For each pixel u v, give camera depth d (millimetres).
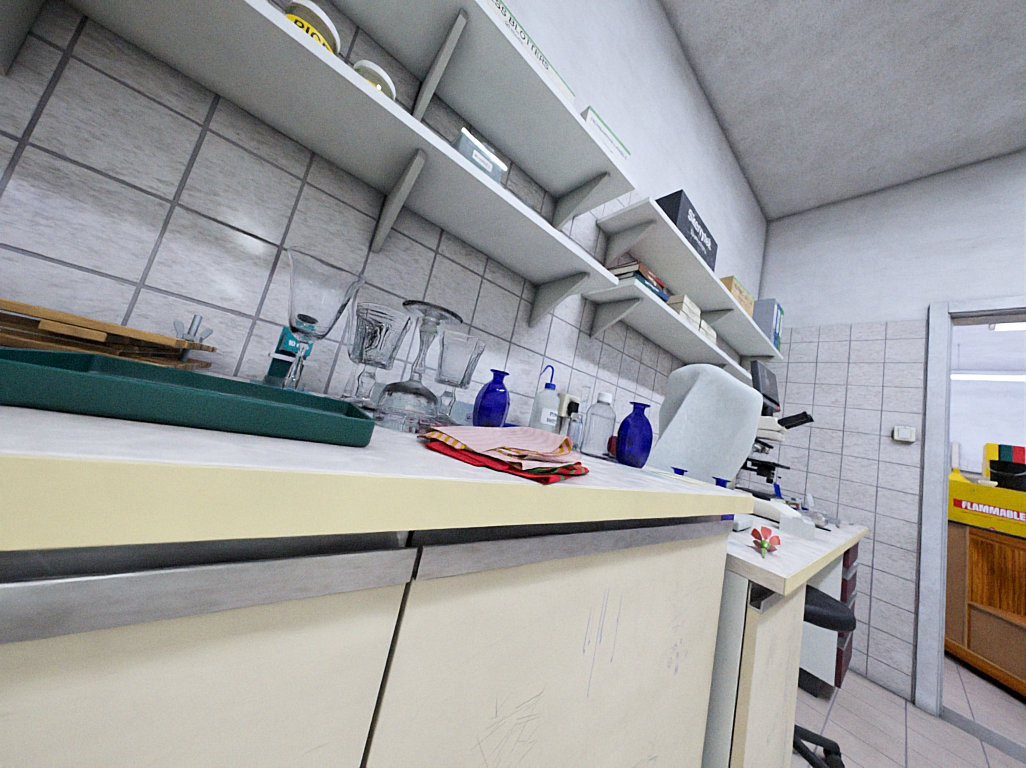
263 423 184
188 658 144
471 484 198
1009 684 1803
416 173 587
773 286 2454
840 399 2001
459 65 713
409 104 757
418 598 212
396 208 637
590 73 1175
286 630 167
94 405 149
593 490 276
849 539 1134
